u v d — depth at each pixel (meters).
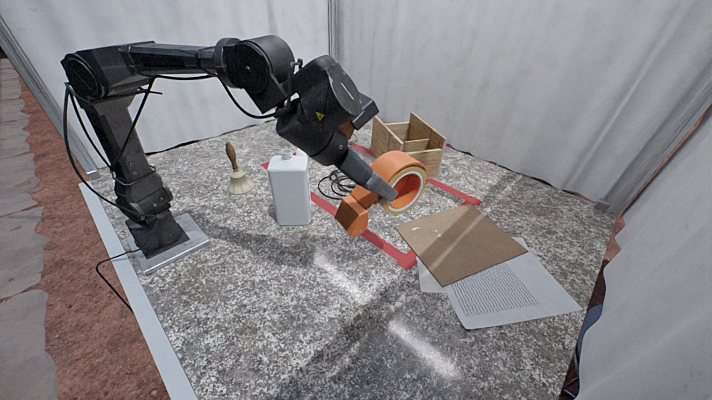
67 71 0.383
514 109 0.955
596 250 0.723
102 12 0.784
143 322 0.527
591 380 0.443
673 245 0.454
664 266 0.408
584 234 0.770
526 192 0.924
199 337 0.506
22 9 0.686
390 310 0.564
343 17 1.282
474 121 1.066
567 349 0.515
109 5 0.786
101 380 1.084
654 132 0.747
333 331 0.525
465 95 1.054
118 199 0.553
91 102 0.409
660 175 0.738
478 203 0.865
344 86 0.308
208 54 0.320
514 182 0.971
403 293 0.597
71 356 1.147
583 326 0.678
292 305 0.564
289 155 0.645
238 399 0.433
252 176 0.935
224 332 0.515
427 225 0.768
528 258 0.689
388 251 0.691
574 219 0.821
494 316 0.562
